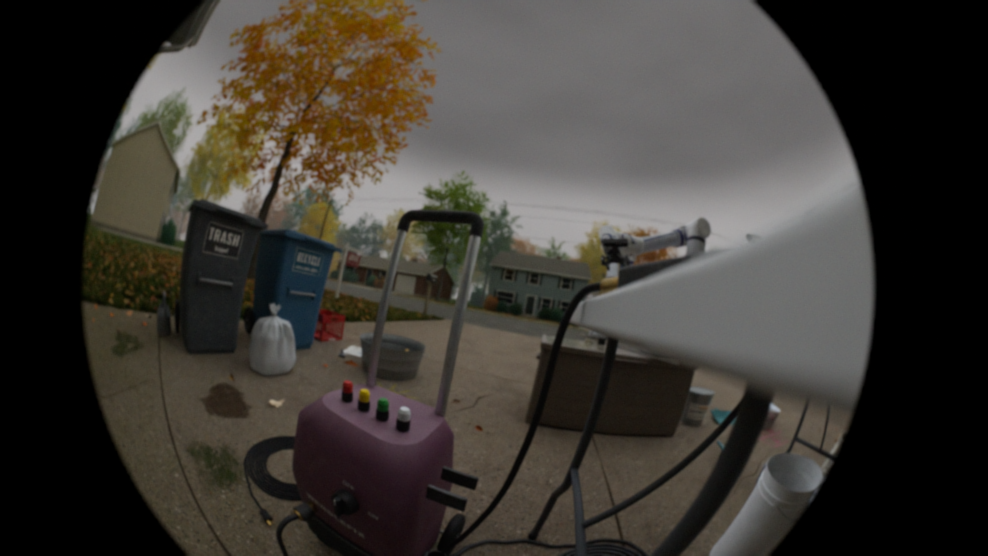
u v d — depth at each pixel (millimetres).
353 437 293
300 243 1514
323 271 1803
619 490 642
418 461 290
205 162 12495
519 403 1674
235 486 251
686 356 58
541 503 619
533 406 1337
